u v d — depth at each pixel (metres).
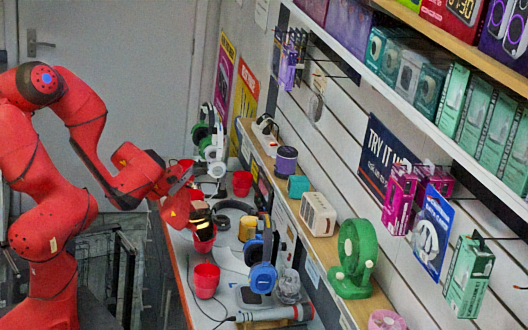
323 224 2.275
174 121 4.310
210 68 4.220
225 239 2.580
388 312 1.916
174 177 2.121
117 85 4.133
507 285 1.525
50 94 1.765
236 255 2.494
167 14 4.029
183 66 4.178
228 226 2.626
